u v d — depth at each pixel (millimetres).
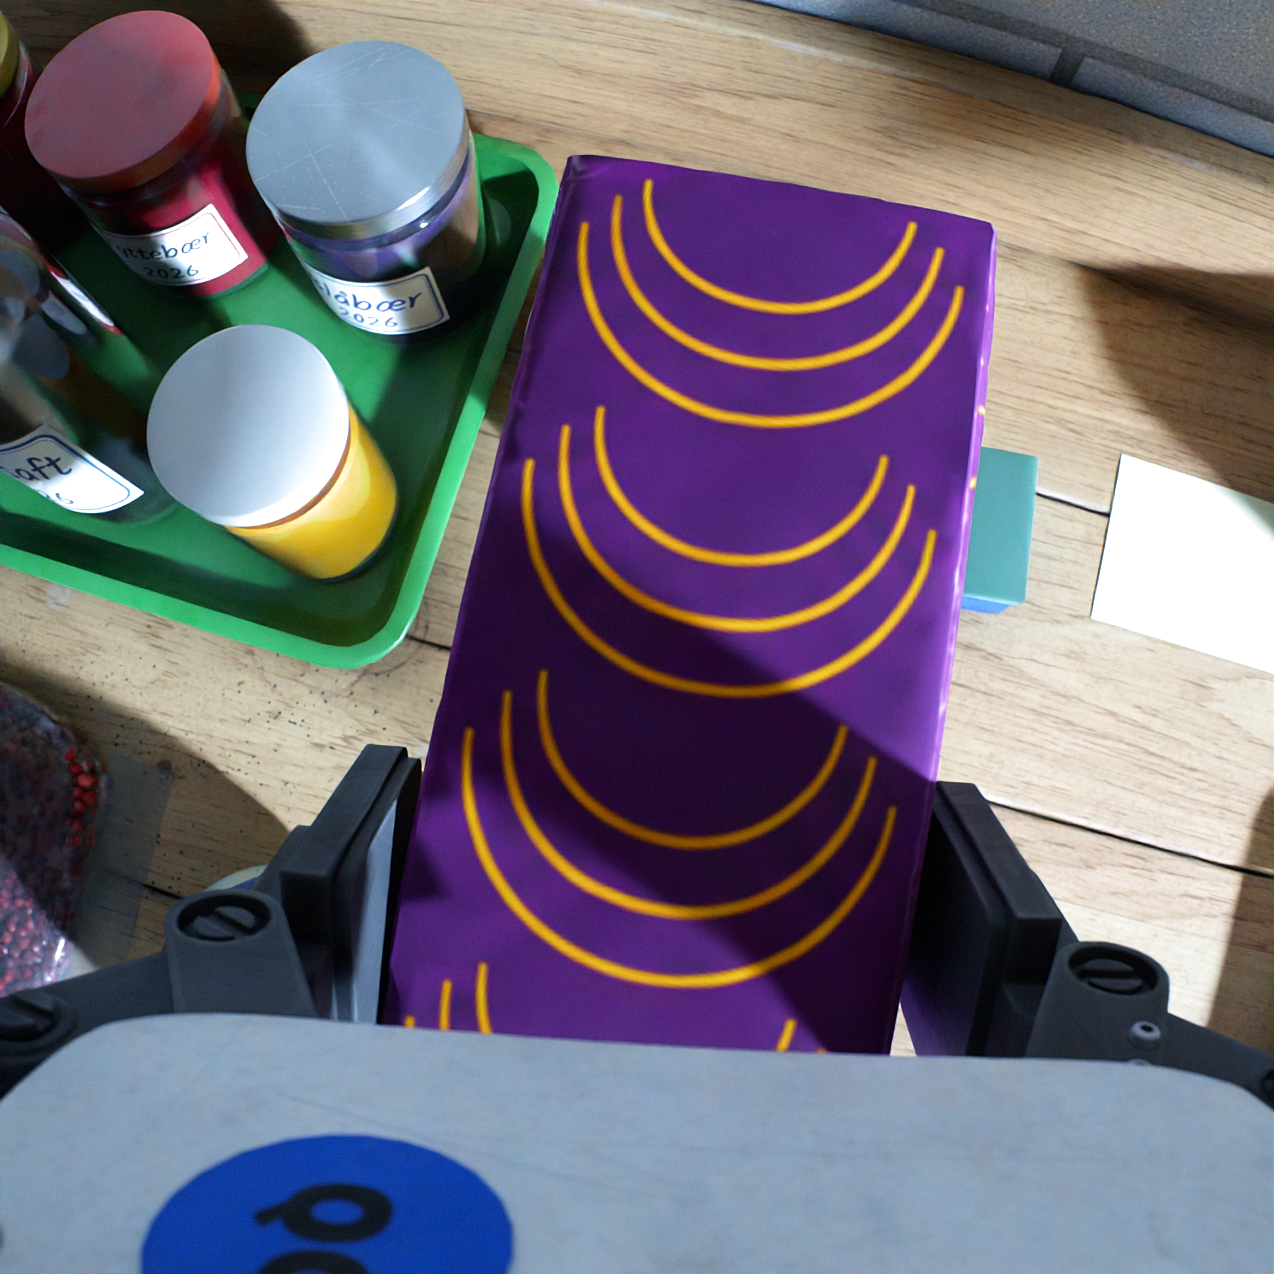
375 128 400
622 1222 59
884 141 469
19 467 397
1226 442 497
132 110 405
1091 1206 62
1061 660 479
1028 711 475
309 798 473
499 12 451
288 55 518
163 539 492
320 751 476
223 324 511
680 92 476
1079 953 111
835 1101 74
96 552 490
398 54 406
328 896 112
